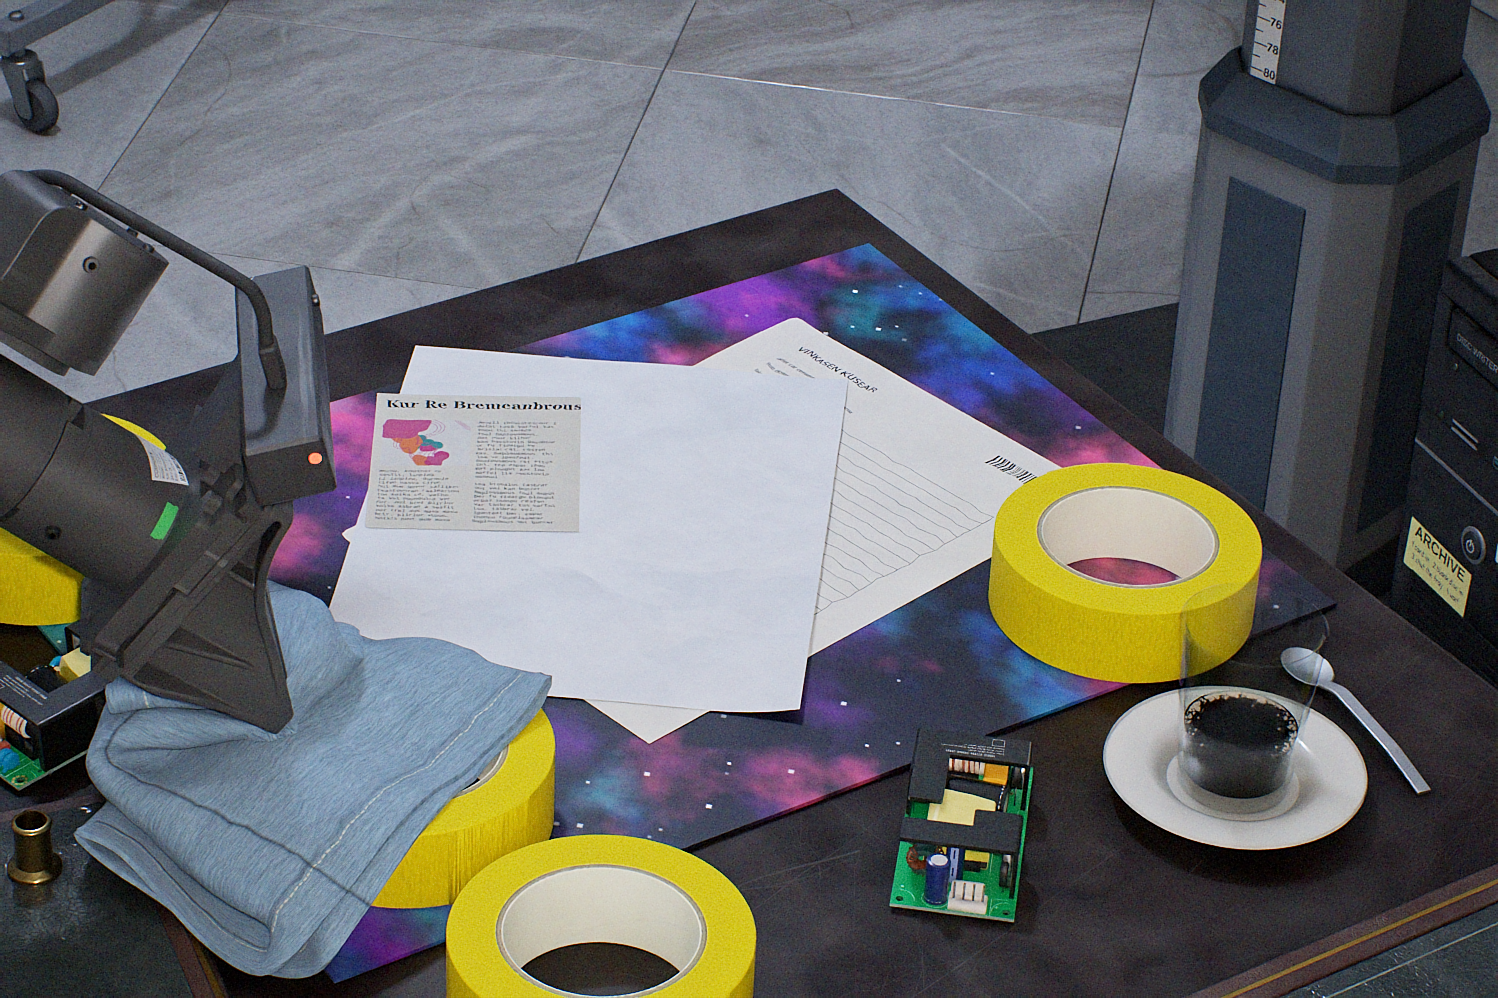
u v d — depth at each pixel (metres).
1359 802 1.625
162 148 3.630
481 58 3.809
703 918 1.506
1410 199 2.768
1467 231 3.598
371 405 1.872
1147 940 1.565
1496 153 3.728
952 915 1.573
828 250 2.020
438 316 1.949
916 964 1.547
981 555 1.785
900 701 1.689
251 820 1.534
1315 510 2.893
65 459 1.460
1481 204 3.642
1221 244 2.833
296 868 1.519
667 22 3.890
